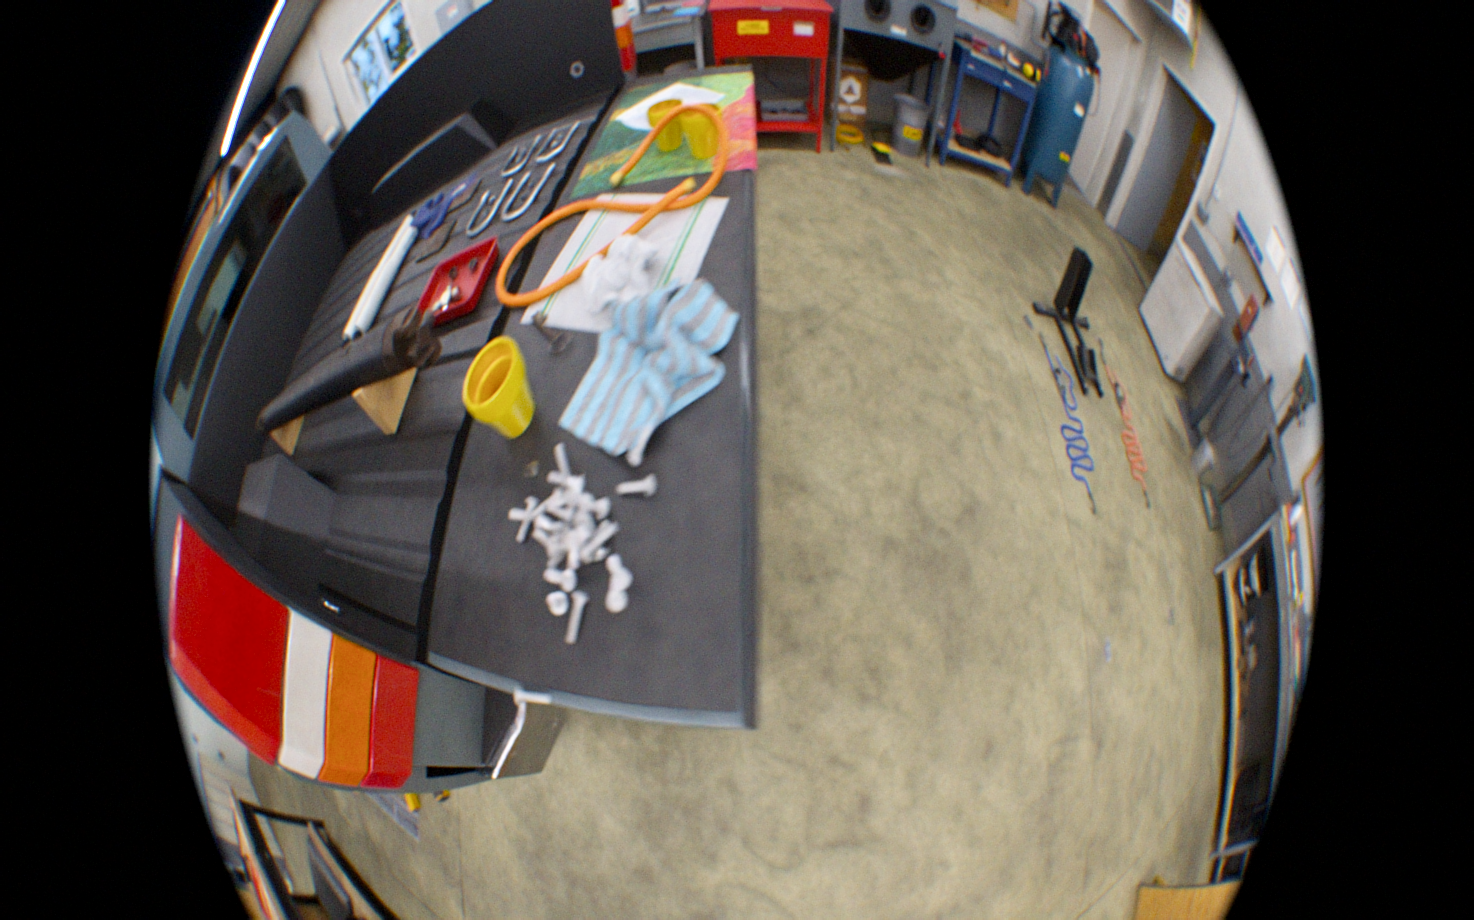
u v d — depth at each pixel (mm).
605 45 1022
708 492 492
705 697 404
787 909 941
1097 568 1227
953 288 1854
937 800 1024
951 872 911
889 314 1782
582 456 523
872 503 1435
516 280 724
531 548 478
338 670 233
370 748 262
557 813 1075
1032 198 2345
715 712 405
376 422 548
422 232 915
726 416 531
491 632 436
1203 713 714
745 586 457
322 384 476
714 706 400
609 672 417
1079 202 2473
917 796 1041
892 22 1591
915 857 959
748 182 754
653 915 944
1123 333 1767
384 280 785
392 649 430
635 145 873
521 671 418
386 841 907
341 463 578
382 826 934
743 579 458
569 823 1064
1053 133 1783
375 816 945
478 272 732
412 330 456
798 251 1976
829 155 2406
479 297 687
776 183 2258
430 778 384
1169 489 1295
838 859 994
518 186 857
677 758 1154
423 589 465
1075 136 1659
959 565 1319
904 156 2430
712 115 694
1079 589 1214
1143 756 831
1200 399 1372
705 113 700
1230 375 827
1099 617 1147
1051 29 1250
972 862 909
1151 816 673
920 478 1459
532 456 530
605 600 449
